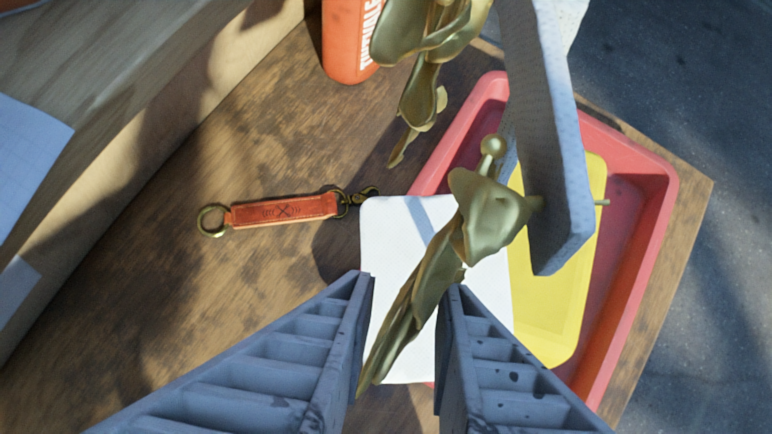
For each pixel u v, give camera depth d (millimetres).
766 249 1603
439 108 166
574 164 65
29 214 137
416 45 108
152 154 523
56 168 138
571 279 464
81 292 487
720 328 1484
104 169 466
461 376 73
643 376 1414
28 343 462
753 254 1591
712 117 1791
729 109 1817
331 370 70
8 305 425
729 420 1375
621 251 544
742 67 1915
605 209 562
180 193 535
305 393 69
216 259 512
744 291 1537
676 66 1867
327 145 569
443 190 554
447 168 543
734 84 1871
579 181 65
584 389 457
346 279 110
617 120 614
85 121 140
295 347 78
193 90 526
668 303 531
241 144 562
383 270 226
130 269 501
